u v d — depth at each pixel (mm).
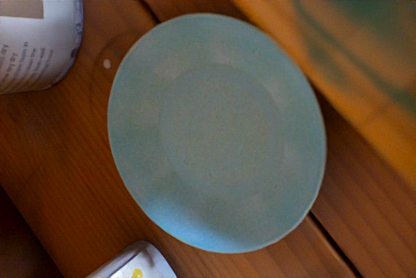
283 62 144
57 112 242
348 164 159
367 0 62
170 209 196
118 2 196
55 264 290
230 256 203
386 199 155
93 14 206
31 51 191
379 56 64
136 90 188
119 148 196
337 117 156
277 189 170
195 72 179
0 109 272
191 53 173
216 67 173
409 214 152
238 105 173
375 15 62
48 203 273
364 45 65
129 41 199
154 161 201
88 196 249
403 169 67
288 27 71
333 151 161
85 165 242
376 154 153
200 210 193
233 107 174
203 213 192
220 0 168
